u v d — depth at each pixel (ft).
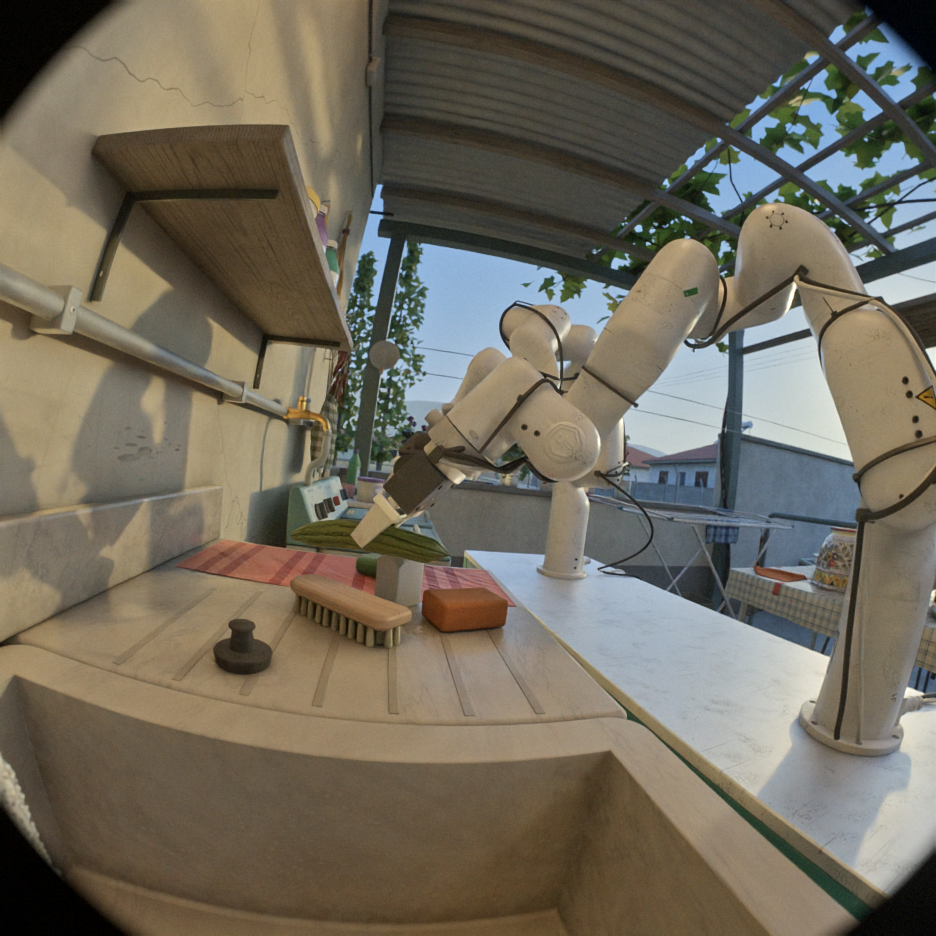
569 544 3.264
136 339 1.150
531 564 3.643
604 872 0.697
